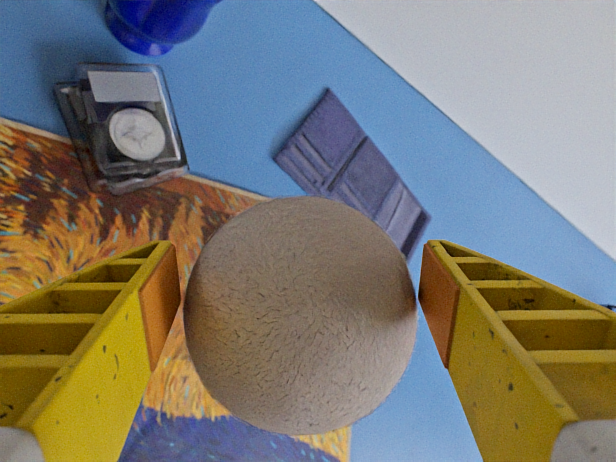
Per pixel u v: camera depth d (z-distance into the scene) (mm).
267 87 444
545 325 89
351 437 436
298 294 108
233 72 424
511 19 454
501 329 85
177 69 392
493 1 442
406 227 524
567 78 500
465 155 618
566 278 724
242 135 419
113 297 101
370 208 492
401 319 119
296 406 111
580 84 502
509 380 78
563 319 89
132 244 345
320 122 472
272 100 445
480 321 91
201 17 320
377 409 460
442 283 112
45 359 76
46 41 335
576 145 591
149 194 358
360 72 524
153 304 109
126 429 94
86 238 327
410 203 536
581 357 77
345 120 494
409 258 517
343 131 489
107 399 85
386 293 116
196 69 402
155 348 110
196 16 316
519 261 653
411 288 128
